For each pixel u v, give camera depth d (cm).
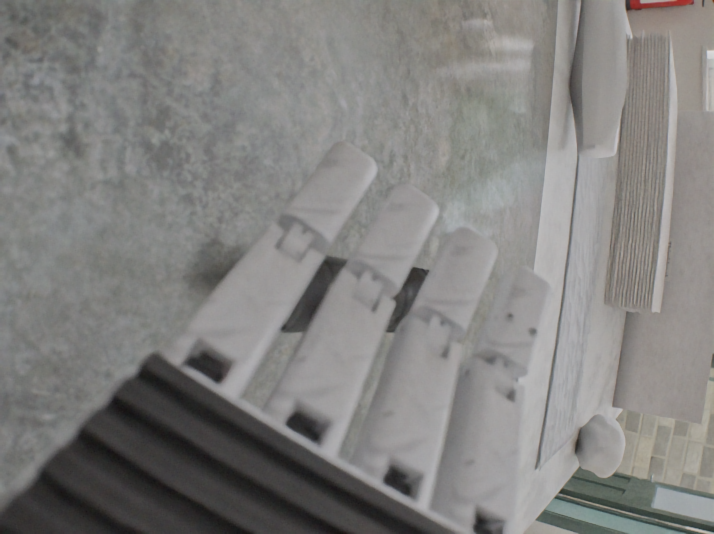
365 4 22.5
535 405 55.7
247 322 9.3
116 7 13.1
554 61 48.5
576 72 54.3
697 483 498.9
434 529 6.7
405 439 9.4
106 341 14.2
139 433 5.4
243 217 18.1
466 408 11.2
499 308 13.2
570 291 62.8
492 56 35.2
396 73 25.2
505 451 10.4
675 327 115.1
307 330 10.5
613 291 87.4
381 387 10.7
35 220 12.1
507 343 12.5
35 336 12.4
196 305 16.8
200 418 6.2
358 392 9.6
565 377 66.4
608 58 52.1
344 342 10.2
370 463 8.8
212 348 8.7
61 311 12.9
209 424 6.2
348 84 22.2
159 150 15.0
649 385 117.2
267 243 10.9
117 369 14.5
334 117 21.6
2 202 11.4
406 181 27.1
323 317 10.4
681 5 243.7
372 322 10.9
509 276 13.8
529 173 44.3
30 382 12.3
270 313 9.7
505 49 37.2
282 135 19.2
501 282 14.1
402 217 12.8
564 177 56.0
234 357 8.7
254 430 6.4
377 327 10.9
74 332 13.3
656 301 92.6
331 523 5.8
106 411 5.3
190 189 16.1
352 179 12.6
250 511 5.2
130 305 14.7
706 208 113.1
